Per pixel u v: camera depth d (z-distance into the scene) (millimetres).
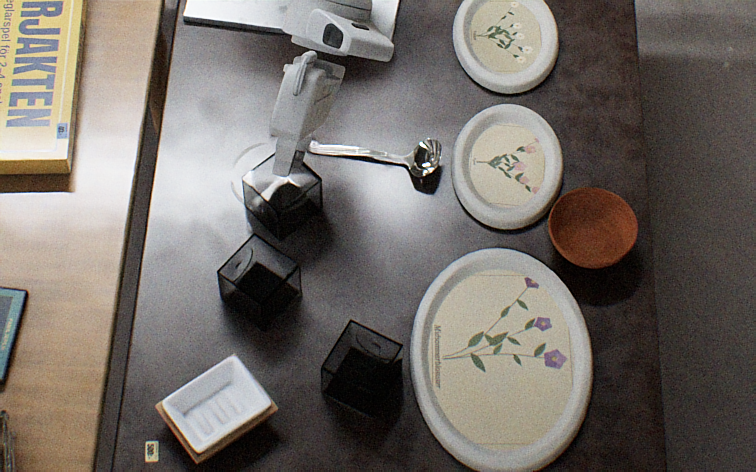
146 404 2015
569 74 2328
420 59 2346
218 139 2262
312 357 2055
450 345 2054
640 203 2193
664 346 2878
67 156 2186
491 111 2265
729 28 3322
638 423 1995
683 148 3140
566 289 2092
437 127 2272
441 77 2326
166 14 3353
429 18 2392
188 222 2179
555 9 2402
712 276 2965
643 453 1970
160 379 2037
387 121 2279
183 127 2275
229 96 2307
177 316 2092
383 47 1651
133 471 1960
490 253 2125
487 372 2030
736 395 2817
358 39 1631
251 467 1963
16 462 1957
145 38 2360
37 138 2200
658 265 2980
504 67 2325
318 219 2181
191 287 2118
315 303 2103
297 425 1997
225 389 2001
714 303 2930
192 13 2382
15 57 2285
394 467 1962
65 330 2069
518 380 2023
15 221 2169
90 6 2398
